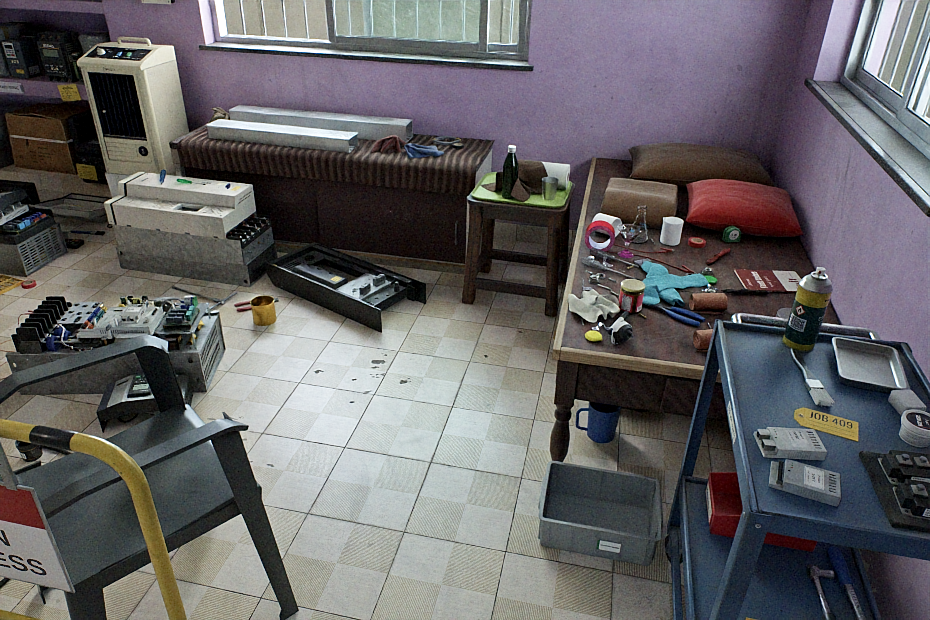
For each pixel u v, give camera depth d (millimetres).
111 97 3494
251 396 2594
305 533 2034
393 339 2953
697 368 1899
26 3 3809
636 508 2139
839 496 1105
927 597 1443
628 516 2110
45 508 1260
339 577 1903
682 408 1986
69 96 4031
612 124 3429
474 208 2989
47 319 2557
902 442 1253
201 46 3679
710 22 3115
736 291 2266
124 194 3385
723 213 2631
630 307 2133
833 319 2144
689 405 1976
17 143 4347
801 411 1324
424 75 3517
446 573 1921
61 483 1614
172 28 3692
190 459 1681
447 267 3487
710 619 1255
